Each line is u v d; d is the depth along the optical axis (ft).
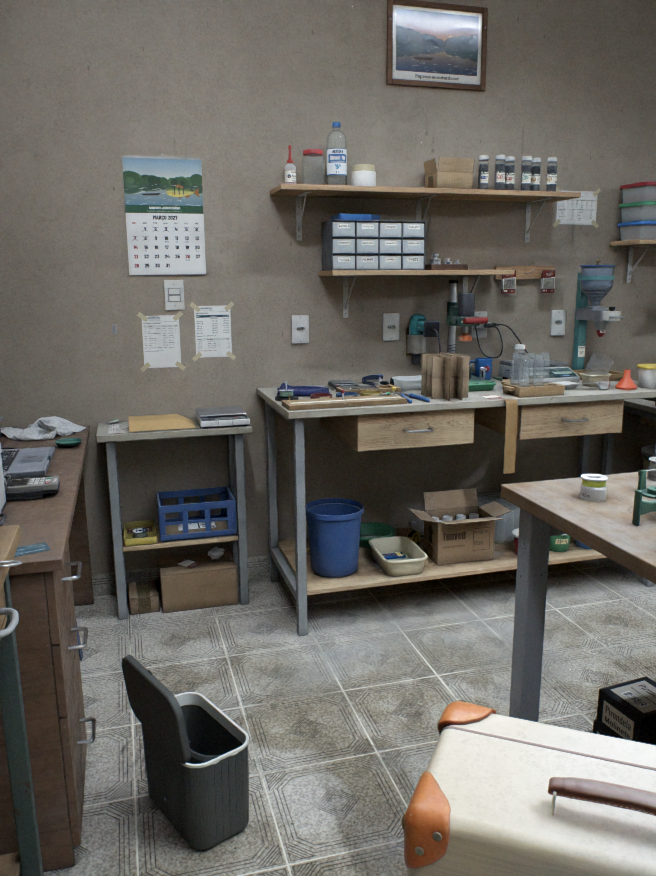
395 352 10.637
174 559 10.059
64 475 7.014
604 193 11.023
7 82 8.612
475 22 9.940
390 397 8.810
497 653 8.519
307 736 6.994
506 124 10.384
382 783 6.327
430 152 10.170
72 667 5.794
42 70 8.685
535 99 10.424
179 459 10.101
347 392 9.343
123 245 9.337
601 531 4.269
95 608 9.784
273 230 9.809
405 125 9.998
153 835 5.743
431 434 8.889
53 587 4.968
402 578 9.213
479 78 10.115
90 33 8.742
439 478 11.255
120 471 9.915
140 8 8.831
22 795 4.659
